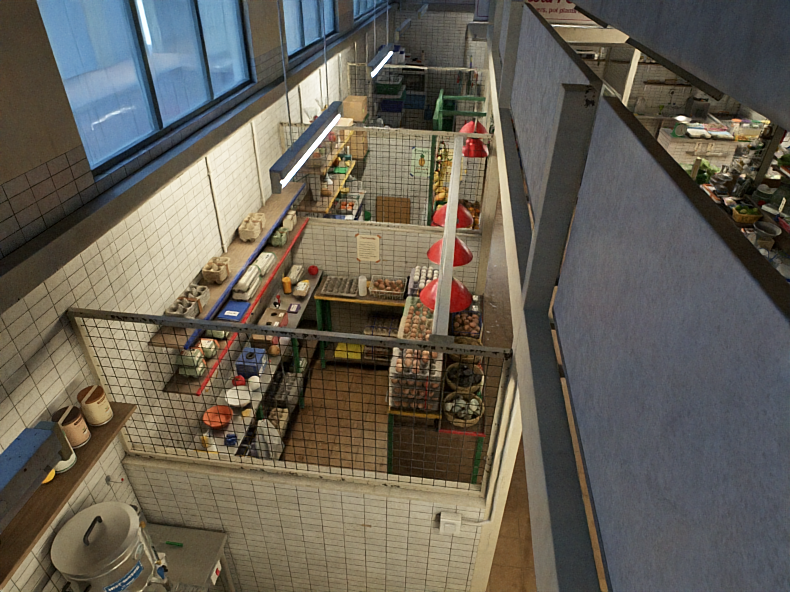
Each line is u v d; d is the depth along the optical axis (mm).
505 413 1889
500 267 6400
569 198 1411
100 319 2108
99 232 1945
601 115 1203
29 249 1672
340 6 5485
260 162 3658
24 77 1644
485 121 6142
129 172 2211
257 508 2408
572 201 1415
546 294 1588
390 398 3199
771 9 260
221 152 3047
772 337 506
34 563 1868
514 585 3212
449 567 2489
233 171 3232
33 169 1710
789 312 496
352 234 4375
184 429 2896
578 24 7502
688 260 698
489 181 3983
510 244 2151
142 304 2390
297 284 4256
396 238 4345
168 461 2340
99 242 2061
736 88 287
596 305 1108
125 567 1917
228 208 3207
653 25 426
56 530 1964
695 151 8301
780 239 4800
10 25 1577
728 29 301
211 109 2912
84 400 1887
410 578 2588
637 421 826
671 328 732
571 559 966
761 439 509
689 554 627
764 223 4872
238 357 3573
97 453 1852
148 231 2386
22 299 1712
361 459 3971
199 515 2502
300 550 2567
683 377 683
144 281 2390
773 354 502
